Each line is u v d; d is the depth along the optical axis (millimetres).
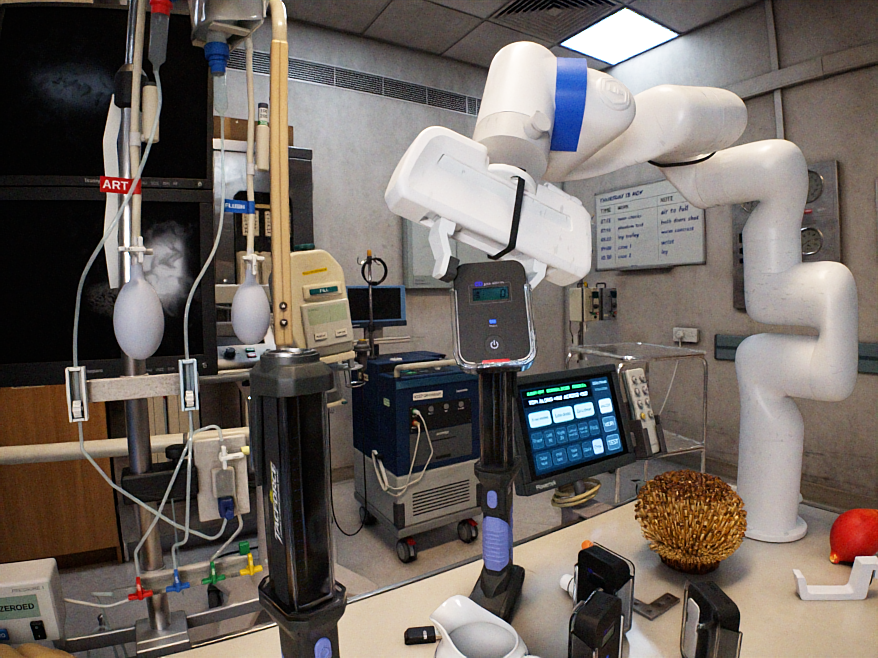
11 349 828
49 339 856
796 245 686
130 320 457
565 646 505
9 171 816
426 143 400
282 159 986
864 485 2288
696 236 3089
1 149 808
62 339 865
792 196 659
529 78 454
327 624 308
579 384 950
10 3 786
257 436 317
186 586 517
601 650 423
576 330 4019
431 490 2179
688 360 3183
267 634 529
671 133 568
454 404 2231
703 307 3080
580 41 3213
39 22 818
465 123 3560
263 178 2347
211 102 957
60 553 1904
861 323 2308
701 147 609
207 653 490
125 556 2065
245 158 2299
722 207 2939
